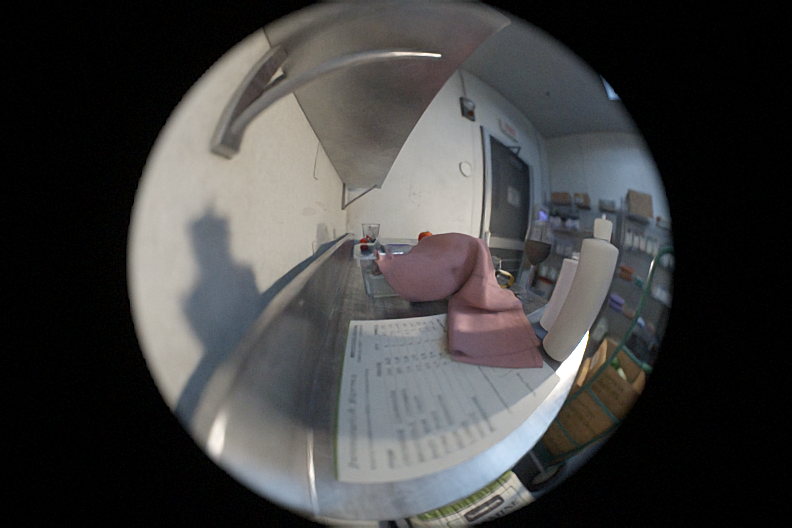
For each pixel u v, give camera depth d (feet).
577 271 0.284
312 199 0.742
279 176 0.344
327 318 0.630
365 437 0.165
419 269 0.757
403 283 0.786
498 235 3.513
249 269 0.253
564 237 3.799
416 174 2.518
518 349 0.428
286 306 0.271
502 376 0.332
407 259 0.786
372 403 0.280
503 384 0.296
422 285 0.775
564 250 3.316
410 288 0.794
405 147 2.265
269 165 0.264
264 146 0.200
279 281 0.424
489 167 2.731
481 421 0.188
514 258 4.614
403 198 2.619
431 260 0.793
